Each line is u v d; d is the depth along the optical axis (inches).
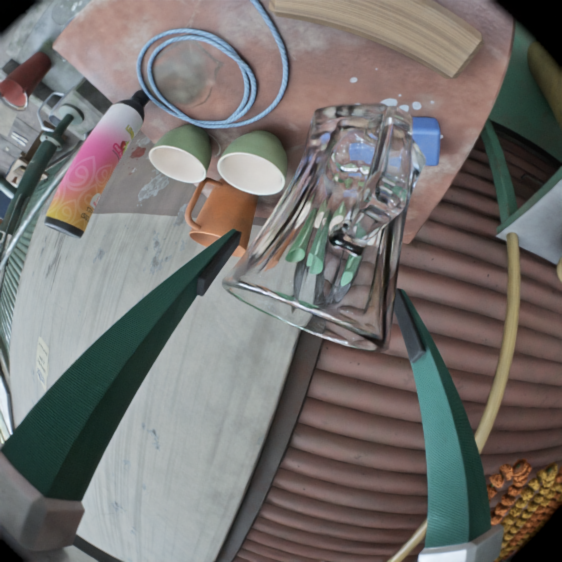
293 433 18.96
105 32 3.60
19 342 38.69
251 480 18.01
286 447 18.06
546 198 6.32
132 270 26.06
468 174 18.27
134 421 21.74
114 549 18.03
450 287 17.37
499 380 10.14
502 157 12.09
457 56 2.19
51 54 14.04
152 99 8.28
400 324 2.70
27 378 34.21
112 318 25.67
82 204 7.06
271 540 16.00
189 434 19.52
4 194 59.50
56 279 33.73
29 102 26.49
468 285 16.79
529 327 13.56
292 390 19.11
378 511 14.52
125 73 6.44
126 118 7.34
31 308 37.30
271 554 15.19
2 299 60.88
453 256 17.76
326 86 6.49
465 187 18.73
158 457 19.91
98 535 19.79
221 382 19.76
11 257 64.26
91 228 32.07
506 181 11.82
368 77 5.40
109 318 25.88
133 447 21.11
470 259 17.09
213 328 21.09
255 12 3.68
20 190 21.68
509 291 11.34
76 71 22.35
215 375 20.06
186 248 23.99
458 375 15.50
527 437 9.79
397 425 16.37
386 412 17.40
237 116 9.08
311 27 4.00
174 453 19.50
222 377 19.83
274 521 17.23
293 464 18.12
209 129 10.74
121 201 30.47
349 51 4.58
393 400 17.05
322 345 20.10
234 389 19.27
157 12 3.33
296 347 19.91
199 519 16.83
